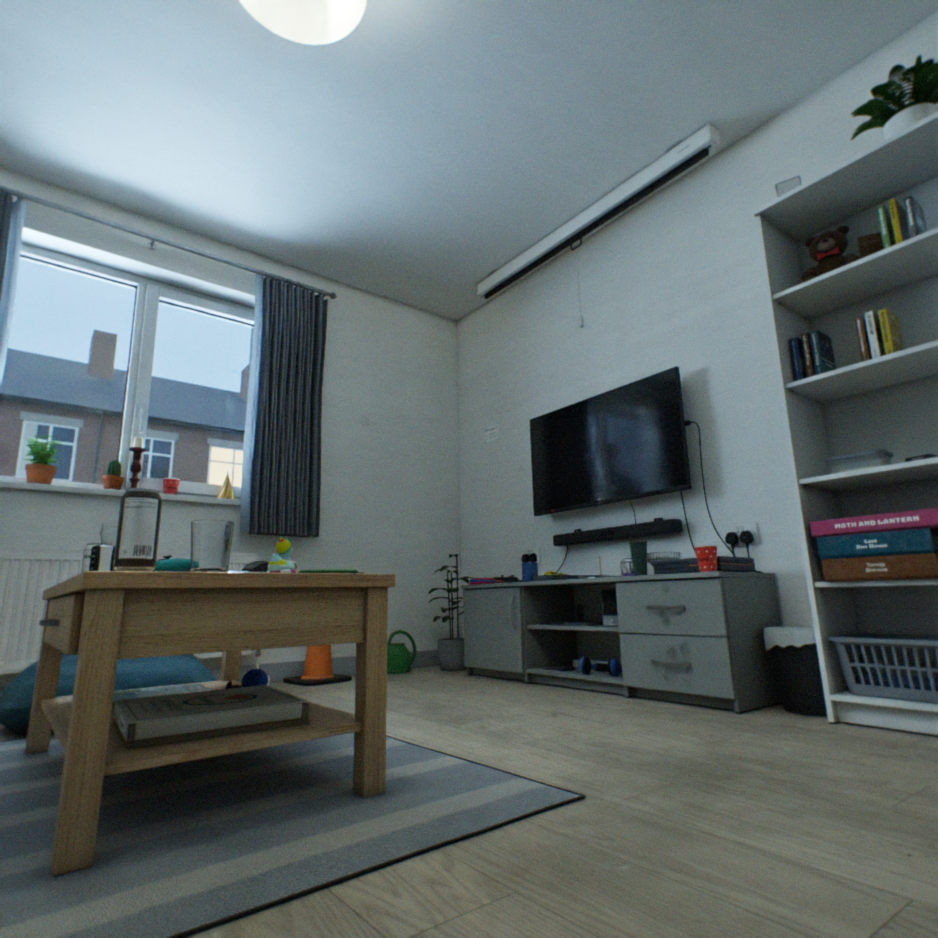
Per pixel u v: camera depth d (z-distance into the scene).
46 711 1.520
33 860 0.948
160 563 1.189
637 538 2.853
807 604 2.223
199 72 2.296
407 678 3.078
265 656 3.065
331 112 2.484
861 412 2.126
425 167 2.801
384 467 3.713
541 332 3.576
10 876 0.894
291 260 3.529
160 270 3.128
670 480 2.626
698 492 2.627
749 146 2.637
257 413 3.197
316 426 3.342
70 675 1.998
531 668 2.818
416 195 2.989
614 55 2.256
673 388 2.670
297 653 3.168
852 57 2.301
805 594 2.233
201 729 1.116
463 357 4.203
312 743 1.667
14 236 2.653
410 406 3.924
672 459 2.630
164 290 3.214
